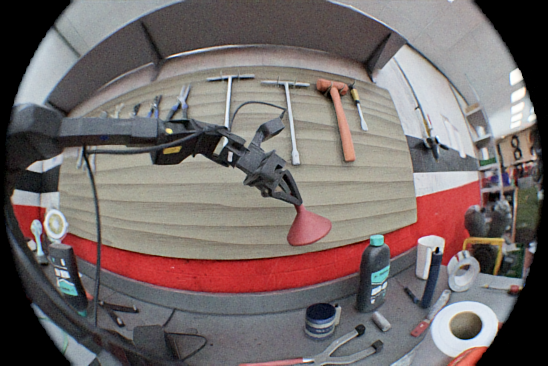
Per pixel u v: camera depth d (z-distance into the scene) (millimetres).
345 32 392
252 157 264
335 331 247
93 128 78
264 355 196
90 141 85
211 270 382
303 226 280
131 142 131
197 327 269
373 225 437
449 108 735
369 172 459
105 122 90
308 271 412
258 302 365
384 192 458
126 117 389
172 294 335
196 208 387
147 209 367
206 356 171
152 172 382
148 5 360
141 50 334
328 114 469
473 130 925
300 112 458
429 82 718
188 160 401
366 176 456
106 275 293
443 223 515
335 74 506
